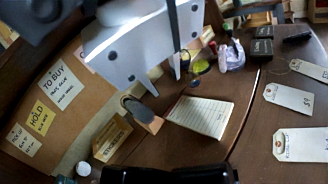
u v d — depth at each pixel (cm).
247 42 33.6
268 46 23.2
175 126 25.6
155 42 6.9
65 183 20.1
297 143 8.3
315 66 11.4
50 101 24.3
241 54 22.0
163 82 45.9
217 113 20.9
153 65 8.5
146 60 7.6
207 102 24.5
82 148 33.5
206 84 30.5
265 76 20.2
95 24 6.3
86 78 32.2
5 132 11.5
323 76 9.2
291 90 13.8
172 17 6.0
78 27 24.3
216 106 22.2
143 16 5.1
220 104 22.0
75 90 30.1
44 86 22.4
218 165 5.0
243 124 17.2
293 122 10.6
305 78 12.5
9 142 12.1
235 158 13.5
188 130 22.8
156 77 51.9
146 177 8.6
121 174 6.9
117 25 5.2
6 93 9.4
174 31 7.1
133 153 25.6
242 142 14.7
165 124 27.9
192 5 6.2
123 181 6.5
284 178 6.8
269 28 28.5
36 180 14.9
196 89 31.4
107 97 37.9
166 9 5.4
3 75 7.0
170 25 6.4
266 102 16.4
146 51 7.0
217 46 43.9
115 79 6.8
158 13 5.3
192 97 28.5
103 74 5.9
